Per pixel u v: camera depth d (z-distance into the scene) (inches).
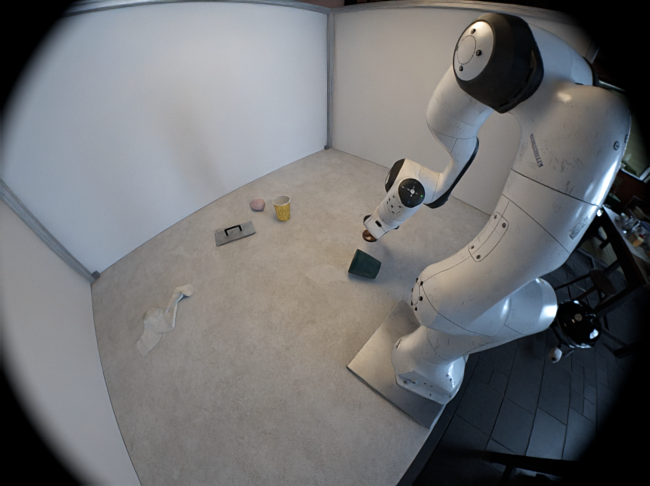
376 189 43.85
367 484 11.99
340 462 13.57
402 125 41.93
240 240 33.75
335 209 38.99
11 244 12.19
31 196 15.80
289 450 14.39
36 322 11.69
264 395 18.12
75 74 14.17
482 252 8.55
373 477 12.39
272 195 42.71
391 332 22.19
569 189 4.76
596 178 4.03
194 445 13.84
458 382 15.48
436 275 10.12
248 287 27.49
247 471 12.76
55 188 18.15
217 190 41.53
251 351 21.45
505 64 4.96
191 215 39.02
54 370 10.85
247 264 30.26
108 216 26.35
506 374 40.74
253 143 42.16
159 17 17.31
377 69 37.49
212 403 17.07
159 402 16.27
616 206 90.73
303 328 23.53
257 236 34.34
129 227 30.16
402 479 12.03
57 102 14.13
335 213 38.16
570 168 4.54
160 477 11.09
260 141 43.18
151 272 28.91
